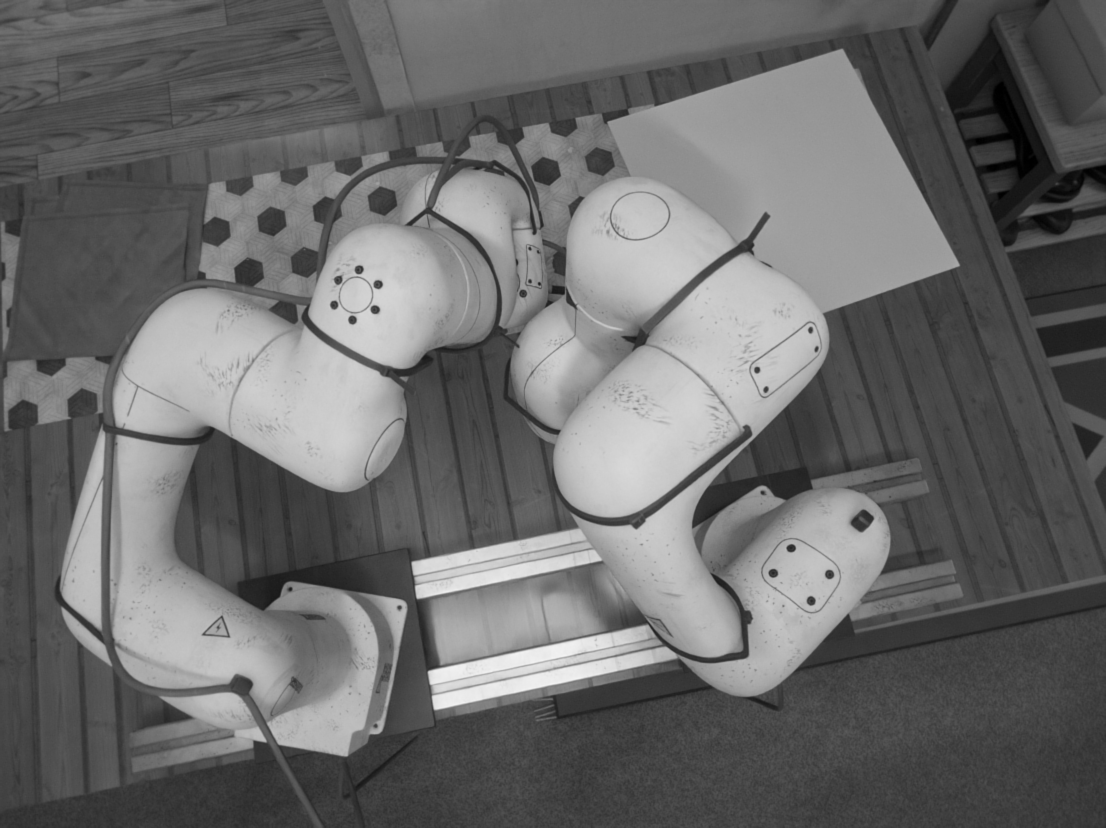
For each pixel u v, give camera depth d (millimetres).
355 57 1292
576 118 972
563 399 539
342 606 703
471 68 1201
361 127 971
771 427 870
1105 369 1624
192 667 491
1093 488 851
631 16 1167
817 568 506
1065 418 871
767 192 943
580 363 525
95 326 898
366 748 1444
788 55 996
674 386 382
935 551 834
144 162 959
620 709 1461
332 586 781
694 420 379
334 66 1830
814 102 975
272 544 838
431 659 807
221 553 836
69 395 881
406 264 418
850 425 870
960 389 880
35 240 928
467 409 876
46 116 1798
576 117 973
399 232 427
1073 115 1242
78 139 1782
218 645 497
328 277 424
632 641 772
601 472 377
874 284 911
